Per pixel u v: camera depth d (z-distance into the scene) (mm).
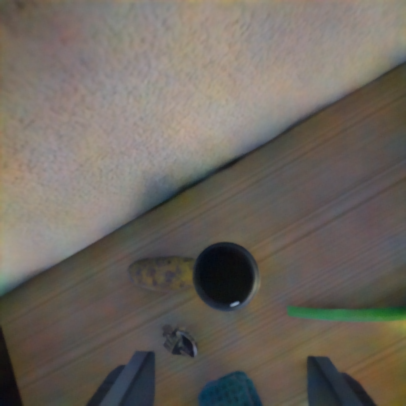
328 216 337
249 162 371
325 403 81
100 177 248
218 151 326
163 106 203
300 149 361
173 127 234
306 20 196
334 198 340
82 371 356
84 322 369
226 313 337
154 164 276
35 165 192
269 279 335
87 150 205
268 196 356
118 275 373
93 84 156
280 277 334
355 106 359
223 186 371
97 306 370
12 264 325
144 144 235
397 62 353
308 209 343
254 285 236
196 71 187
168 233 372
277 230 345
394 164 335
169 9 138
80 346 363
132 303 362
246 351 324
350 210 334
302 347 314
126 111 188
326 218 337
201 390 325
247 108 267
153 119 211
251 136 334
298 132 366
